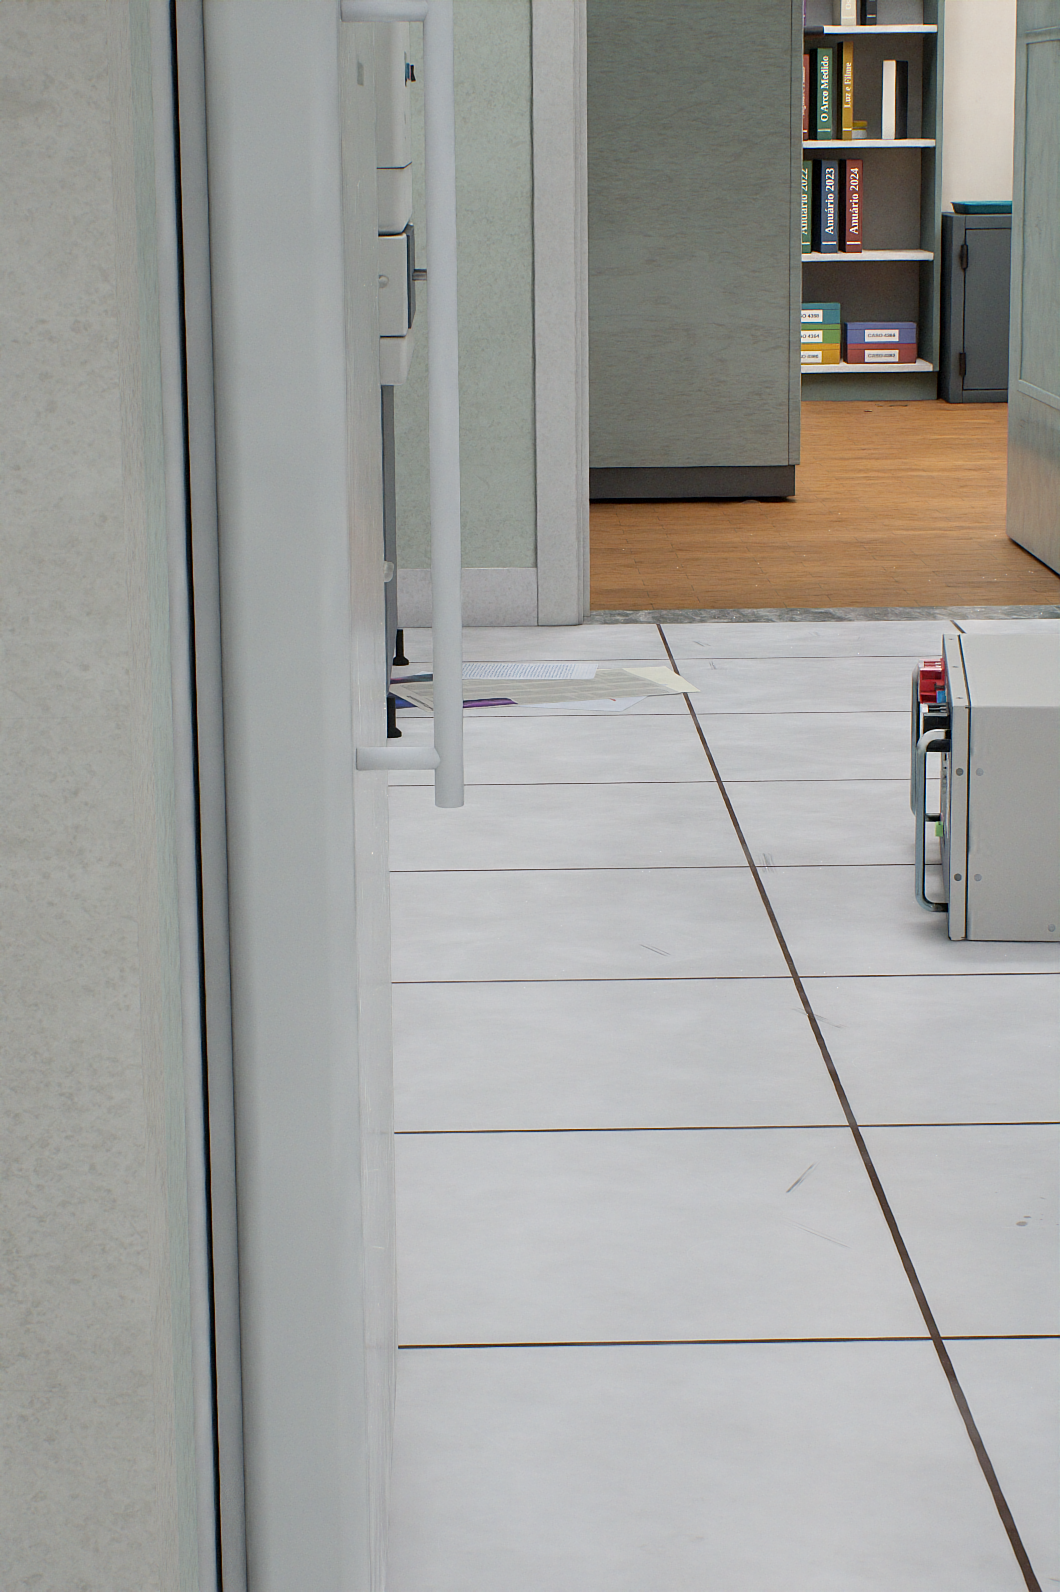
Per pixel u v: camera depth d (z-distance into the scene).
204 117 1.277
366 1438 1.384
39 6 1.047
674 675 4.582
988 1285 2.177
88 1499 1.146
